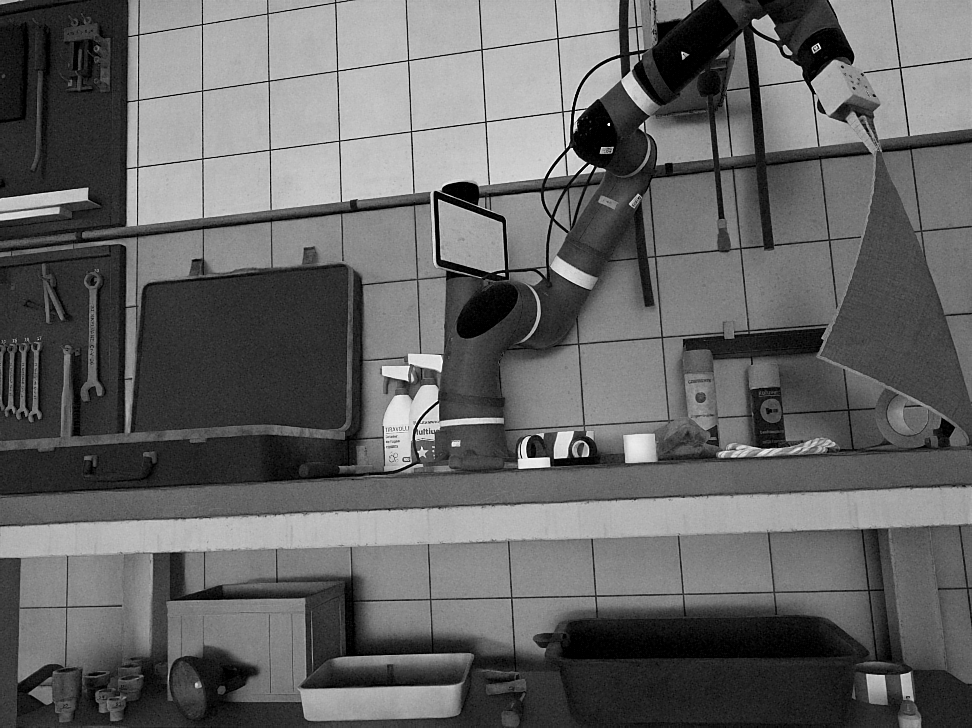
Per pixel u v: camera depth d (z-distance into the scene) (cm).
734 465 121.0
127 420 213.4
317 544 132.9
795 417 181.7
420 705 140.5
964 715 128.3
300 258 209.7
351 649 194.4
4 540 144.0
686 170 190.3
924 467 116.0
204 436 145.9
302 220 210.9
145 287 207.7
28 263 222.0
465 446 158.0
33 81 230.7
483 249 171.6
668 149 194.8
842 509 118.3
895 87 186.4
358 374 197.0
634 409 188.7
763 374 171.5
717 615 179.6
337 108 213.0
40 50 227.4
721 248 161.9
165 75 224.4
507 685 153.6
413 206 205.5
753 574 179.2
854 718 129.6
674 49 140.7
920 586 157.8
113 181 219.9
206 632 159.9
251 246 212.8
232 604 159.2
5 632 144.3
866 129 130.9
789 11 137.0
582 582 186.0
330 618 169.0
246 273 202.5
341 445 181.7
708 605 180.2
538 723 135.1
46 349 218.9
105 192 221.5
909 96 185.6
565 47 203.0
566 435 165.8
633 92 145.7
